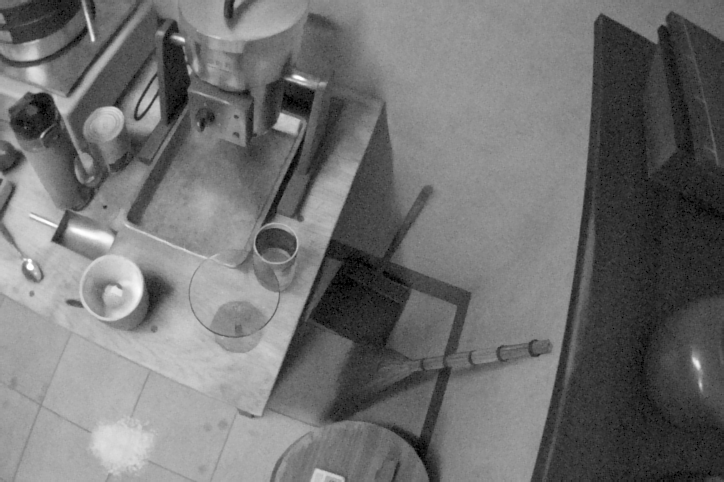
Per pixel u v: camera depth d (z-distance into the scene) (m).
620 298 0.430
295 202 0.916
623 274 0.440
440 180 1.262
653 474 0.372
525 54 0.856
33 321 1.567
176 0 0.985
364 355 1.733
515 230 1.338
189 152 0.949
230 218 0.913
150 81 0.992
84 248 0.844
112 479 1.432
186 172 0.933
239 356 0.829
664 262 0.455
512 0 0.768
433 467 1.386
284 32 0.655
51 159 0.716
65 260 0.833
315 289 1.792
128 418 1.516
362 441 1.202
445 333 1.809
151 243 0.874
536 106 0.953
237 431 1.569
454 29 0.863
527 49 0.845
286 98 1.015
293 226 0.931
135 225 0.834
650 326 0.425
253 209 0.927
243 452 1.547
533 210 1.239
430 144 1.159
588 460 0.369
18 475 1.361
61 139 0.709
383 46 0.952
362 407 1.666
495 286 1.502
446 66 0.946
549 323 1.039
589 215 0.461
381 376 1.438
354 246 1.711
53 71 0.797
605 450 0.375
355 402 1.513
